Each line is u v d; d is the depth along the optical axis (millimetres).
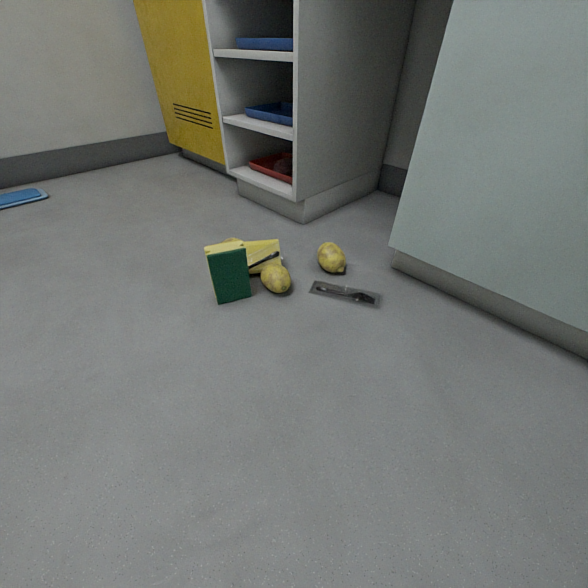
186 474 445
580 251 494
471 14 450
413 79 1020
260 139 1184
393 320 699
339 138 963
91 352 614
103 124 1406
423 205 646
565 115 431
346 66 834
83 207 1137
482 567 371
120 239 961
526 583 360
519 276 578
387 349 632
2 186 1257
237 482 438
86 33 1220
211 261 641
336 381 571
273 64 1068
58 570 363
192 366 592
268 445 478
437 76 517
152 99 1499
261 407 528
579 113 421
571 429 506
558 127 442
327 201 1088
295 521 403
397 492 431
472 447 481
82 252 899
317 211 1073
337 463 460
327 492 430
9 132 1200
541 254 535
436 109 542
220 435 489
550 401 545
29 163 1283
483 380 577
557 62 412
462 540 390
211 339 646
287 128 900
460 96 508
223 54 881
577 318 543
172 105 1367
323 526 399
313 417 515
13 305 718
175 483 436
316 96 809
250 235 993
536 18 407
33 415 510
